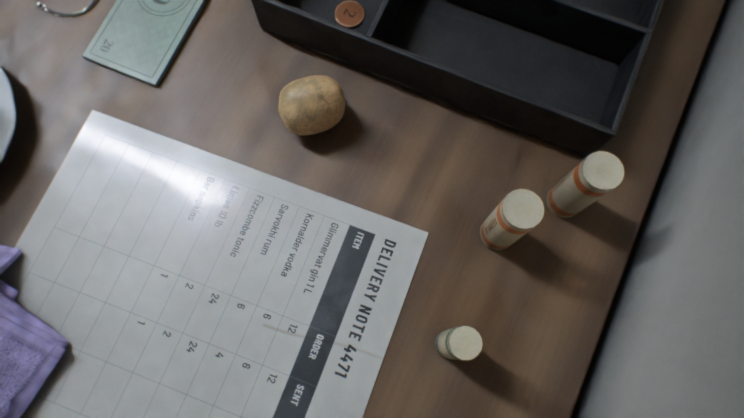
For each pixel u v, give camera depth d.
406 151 0.400
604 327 0.393
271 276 0.376
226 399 0.355
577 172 0.330
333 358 0.361
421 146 0.401
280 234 0.384
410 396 0.355
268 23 0.412
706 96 0.407
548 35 0.417
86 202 0.391
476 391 0.356
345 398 0.355
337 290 0.373
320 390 0.356
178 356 0.362
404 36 0.421
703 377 0.255
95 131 0.406
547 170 0.396
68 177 0.396
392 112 0.409
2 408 0.343
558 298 0.371
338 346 0.363
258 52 0.423
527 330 0.366
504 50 0.417
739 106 0.347
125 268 0.378
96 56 0.417
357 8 0.426
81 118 0.409
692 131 0.401
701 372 0.258
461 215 0.387
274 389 0.356
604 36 0.393
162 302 0.372
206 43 0.425
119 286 0.375
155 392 0.357
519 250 0.380
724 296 0.268
